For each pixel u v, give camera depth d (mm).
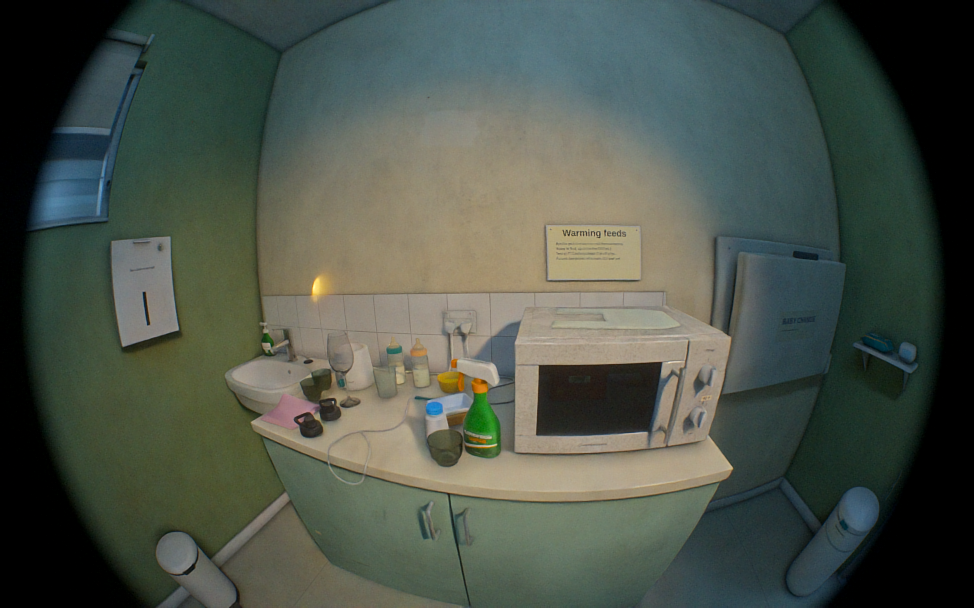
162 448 522
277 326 1217
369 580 776
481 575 573
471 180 945
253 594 461
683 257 844
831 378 648
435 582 624
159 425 544
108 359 356
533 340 544
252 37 743
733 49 597
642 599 581
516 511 502
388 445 614
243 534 755
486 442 563
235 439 945
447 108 916
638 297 891
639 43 720
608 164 849
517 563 537
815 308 608
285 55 1002
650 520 450
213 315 926
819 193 616
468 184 950
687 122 752
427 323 1047
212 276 920
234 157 947
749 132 685
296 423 632
